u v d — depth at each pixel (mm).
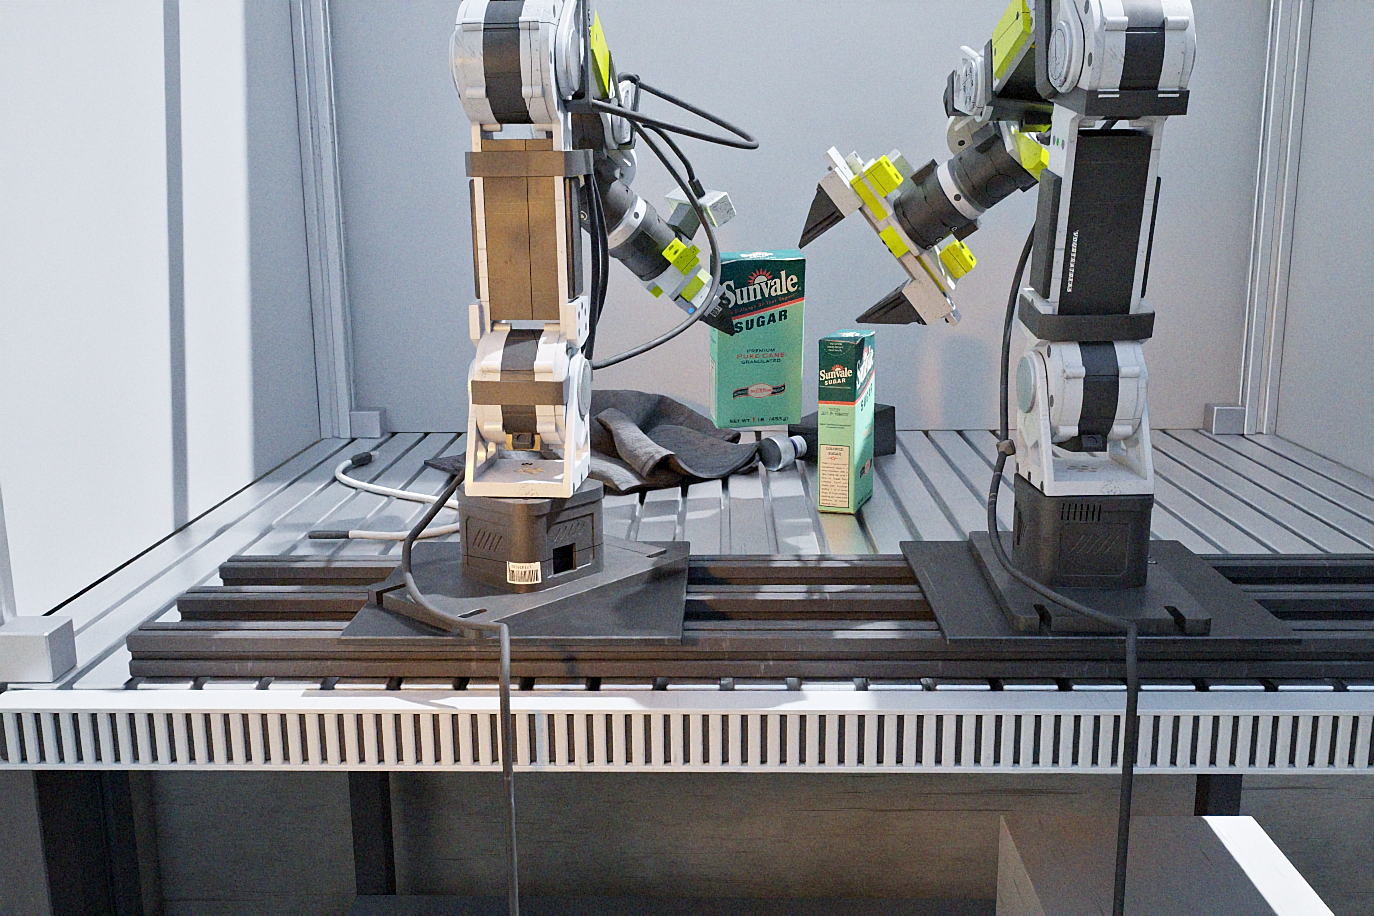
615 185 1156
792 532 1208
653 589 927
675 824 1944
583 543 918
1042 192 879
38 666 855
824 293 1663
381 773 1771
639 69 1611
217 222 1342
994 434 1806
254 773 1944
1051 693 831
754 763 820
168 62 1224
